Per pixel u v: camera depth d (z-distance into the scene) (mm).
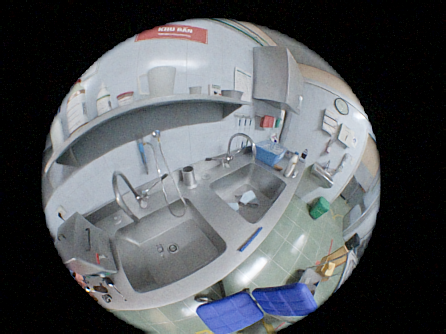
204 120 560
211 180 723
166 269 453
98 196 354
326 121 640
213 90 342
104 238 276
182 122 488
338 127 507
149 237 602
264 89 502
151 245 571
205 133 626
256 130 958
